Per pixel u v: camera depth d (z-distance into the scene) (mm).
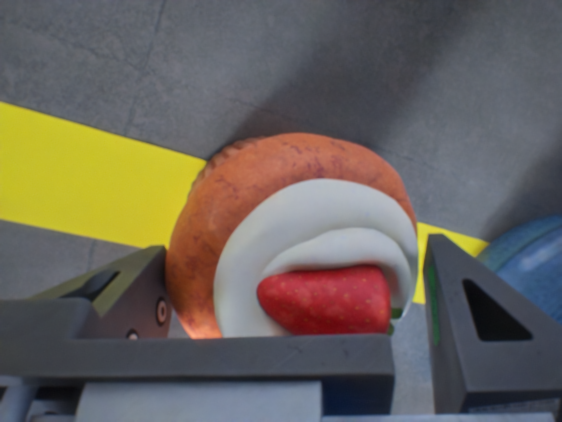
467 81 184
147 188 162
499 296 112
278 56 159
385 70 172
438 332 119
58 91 142
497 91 190
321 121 172
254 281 114
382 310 112
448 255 122
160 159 159
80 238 161
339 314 111
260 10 151
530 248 201
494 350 102
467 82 185
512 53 186
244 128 164
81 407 79
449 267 120
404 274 120
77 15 136
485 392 96
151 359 81
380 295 113
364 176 127
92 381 81
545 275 192
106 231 163
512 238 210
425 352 236
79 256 164
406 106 180
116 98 148
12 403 83
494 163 204
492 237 220
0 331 88
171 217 168
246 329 115
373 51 168
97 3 137
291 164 120
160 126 156
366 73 170
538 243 201
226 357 80
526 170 211
